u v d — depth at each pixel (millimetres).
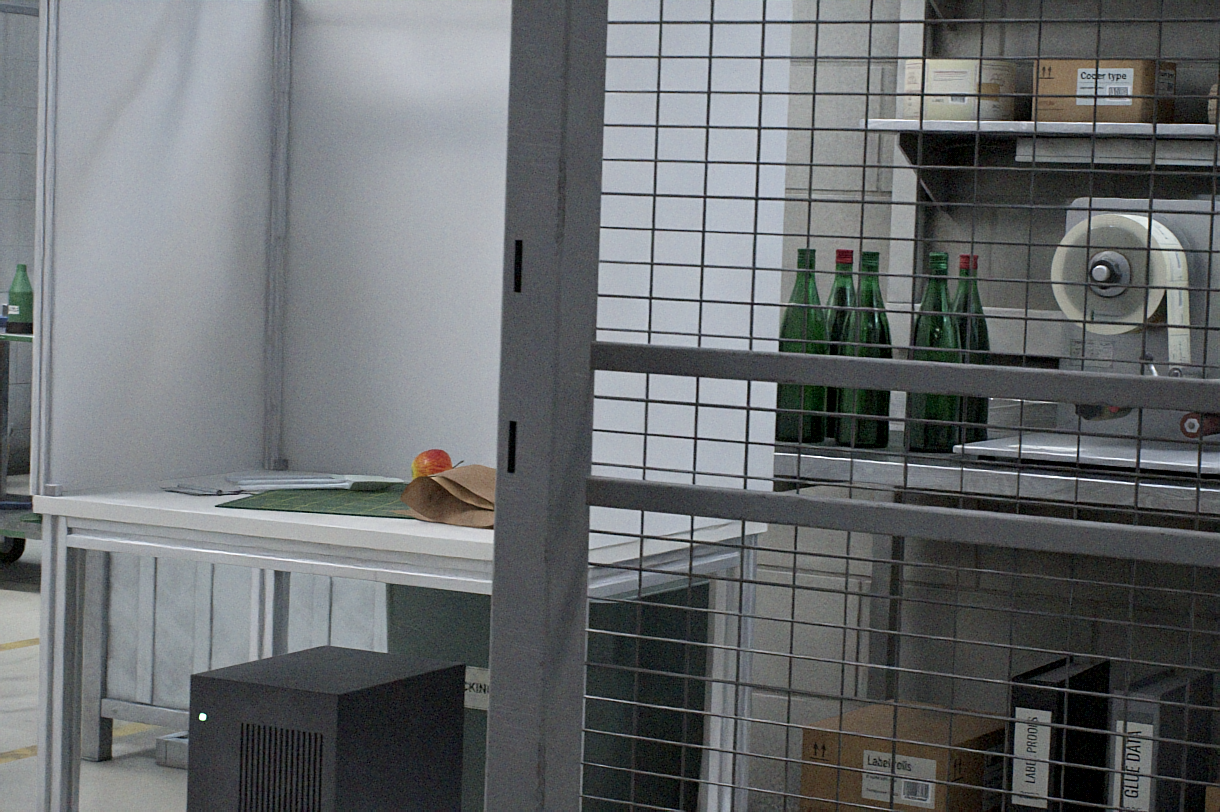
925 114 4670
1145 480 4017
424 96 4382
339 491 4202
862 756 4404
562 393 2325
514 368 2335
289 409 4532
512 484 2340
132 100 4175
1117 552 2162
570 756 2377
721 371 2331
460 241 4362
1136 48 4715
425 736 4161
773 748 5123
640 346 2370
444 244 4376
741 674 4104
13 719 6440
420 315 4404
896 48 4938
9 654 7336
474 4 4330
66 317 4070
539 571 2331
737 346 3980
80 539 4003
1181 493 3934
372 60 4425
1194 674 4710
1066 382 2177
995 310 4809
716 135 3873
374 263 4441
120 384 4194
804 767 4462
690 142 3802
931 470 4127
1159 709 4180
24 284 8484
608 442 3643
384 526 3795
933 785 4340
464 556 3682
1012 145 4637
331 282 4482
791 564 5088
